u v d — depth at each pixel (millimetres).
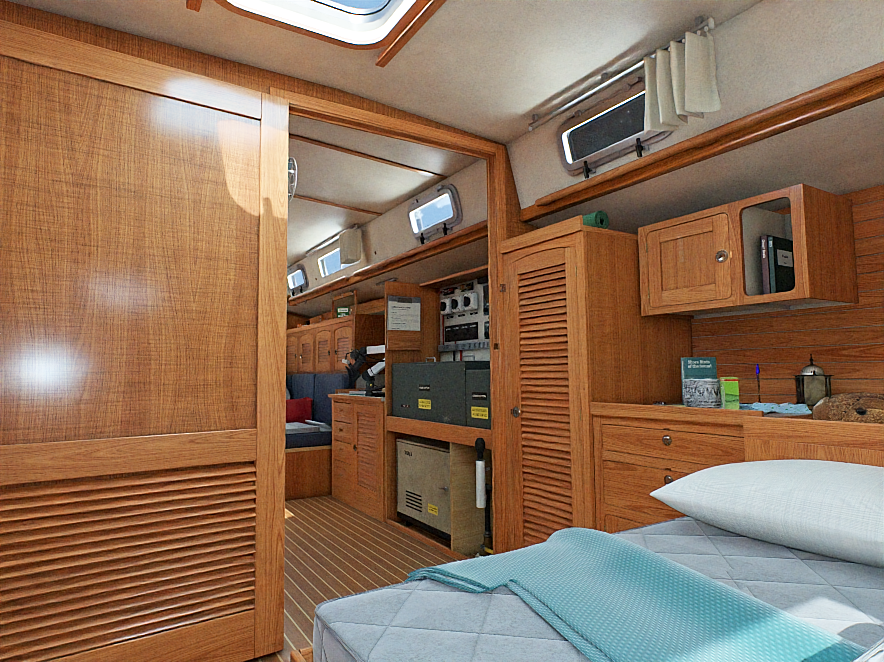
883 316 1753
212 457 1699
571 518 2031
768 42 1539
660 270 2083
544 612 720
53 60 1529
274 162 1877
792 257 1890
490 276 2430
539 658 619
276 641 1772
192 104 1745
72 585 1477
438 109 2199
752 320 2106
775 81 1548
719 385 1680
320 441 4093
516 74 1934
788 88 1526
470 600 778
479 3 1587
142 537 1590
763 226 1928
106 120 1603
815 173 1760
